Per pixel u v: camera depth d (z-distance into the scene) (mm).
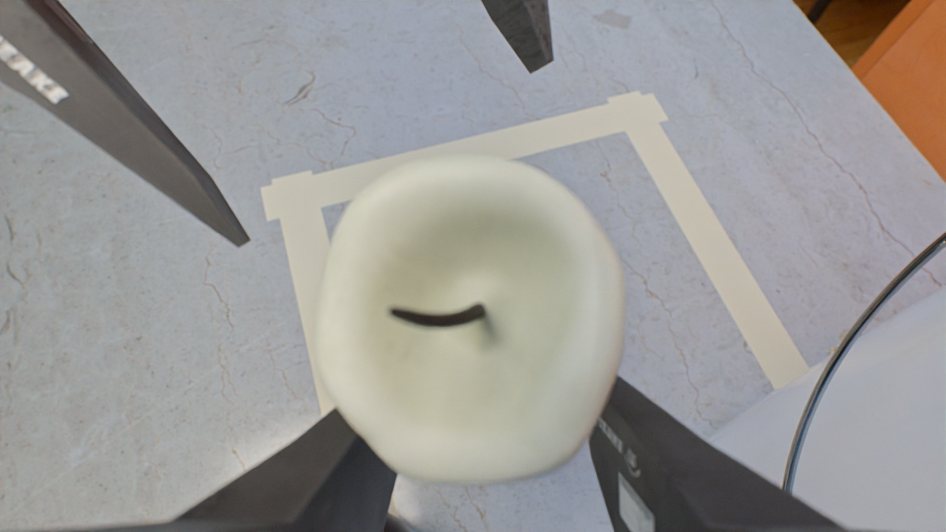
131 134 92
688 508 72
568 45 498
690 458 81
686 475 77
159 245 397
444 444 73
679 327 381
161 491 325
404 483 332
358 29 499
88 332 367
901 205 432
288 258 395
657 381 364
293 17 503
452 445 73
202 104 455
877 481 159
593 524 325
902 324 192
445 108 461
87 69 87
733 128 461
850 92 484
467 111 460
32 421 340
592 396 71
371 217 73
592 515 327
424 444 74
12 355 358
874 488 160
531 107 465
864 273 405
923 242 418
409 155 438
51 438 336
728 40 507
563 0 524
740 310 388
